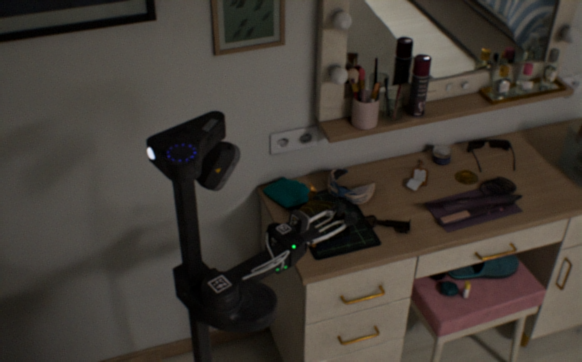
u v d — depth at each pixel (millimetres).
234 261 2620
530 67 2380
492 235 2264
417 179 2429
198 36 2034
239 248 2588
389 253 2181
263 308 1672
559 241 2438
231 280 1649
